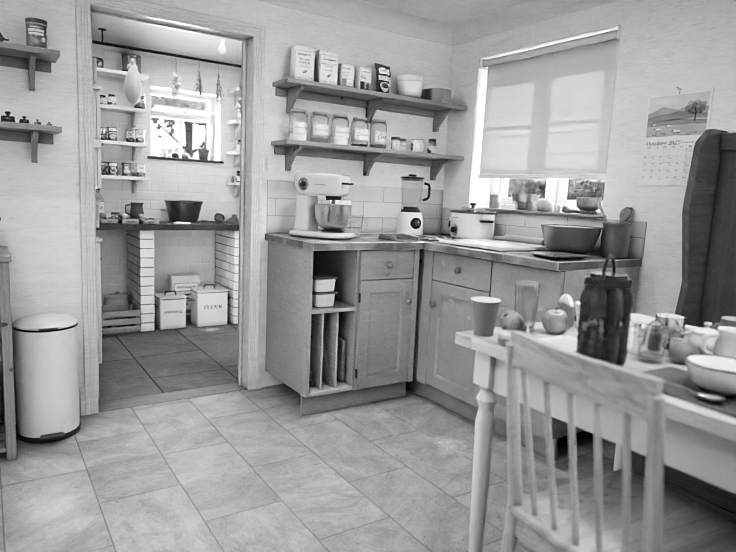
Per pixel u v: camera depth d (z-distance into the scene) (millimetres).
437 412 3213
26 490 2216
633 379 1030
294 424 2957
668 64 2688
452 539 2025
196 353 4131
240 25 3102
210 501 2198
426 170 3936
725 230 2448
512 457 1364
